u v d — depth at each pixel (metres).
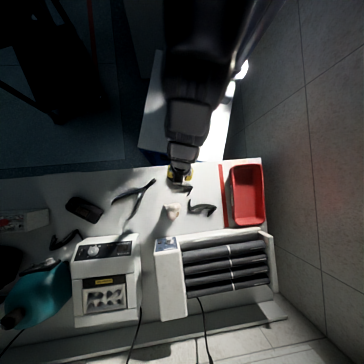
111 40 1.324
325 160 0.353
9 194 0.429
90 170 1.306
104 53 1.318
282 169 0.485
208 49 0.075
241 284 0.399
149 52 1.088
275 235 0.546
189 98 0.105
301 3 0.375
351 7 0.283
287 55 0.428
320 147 0.362
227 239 0.437
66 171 1.288
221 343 0.399
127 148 1.336
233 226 0.492
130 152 1.339
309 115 0.381
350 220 0.316
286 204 0.482
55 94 1.098
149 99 0.546
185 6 0.063
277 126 0.489
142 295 0.446
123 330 0.447
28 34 0.662
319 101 0.354
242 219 0.490
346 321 0.341
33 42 1.085
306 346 0.340
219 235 0.436
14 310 0.319
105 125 1.318
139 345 0.404
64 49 0.771
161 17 0.867
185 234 0.477
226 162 0.490
